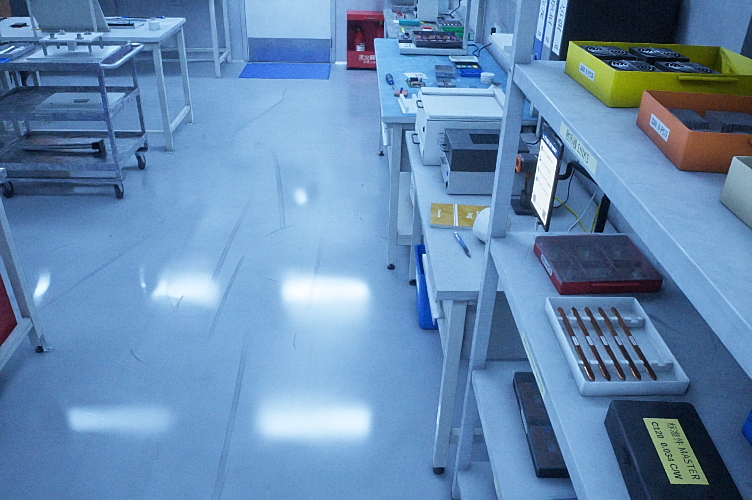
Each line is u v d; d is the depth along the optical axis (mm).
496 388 1546
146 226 3344
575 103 978
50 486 1876
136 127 4703
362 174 4038
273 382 2322
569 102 981
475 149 1982
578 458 857
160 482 1909
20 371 2319
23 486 1870
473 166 2011
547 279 1259
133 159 4153
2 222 2122
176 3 6227
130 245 3164
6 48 3505
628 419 858
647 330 1102
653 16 1504
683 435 833
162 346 2480
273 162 4170
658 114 815
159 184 3817
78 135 3917
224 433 2095
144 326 2588
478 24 3892
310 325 2632
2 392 2218
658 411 873
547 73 1139
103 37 3844
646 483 763
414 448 2065
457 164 2006
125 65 6326
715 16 1362
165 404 2202
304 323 2643
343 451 2045
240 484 1916
